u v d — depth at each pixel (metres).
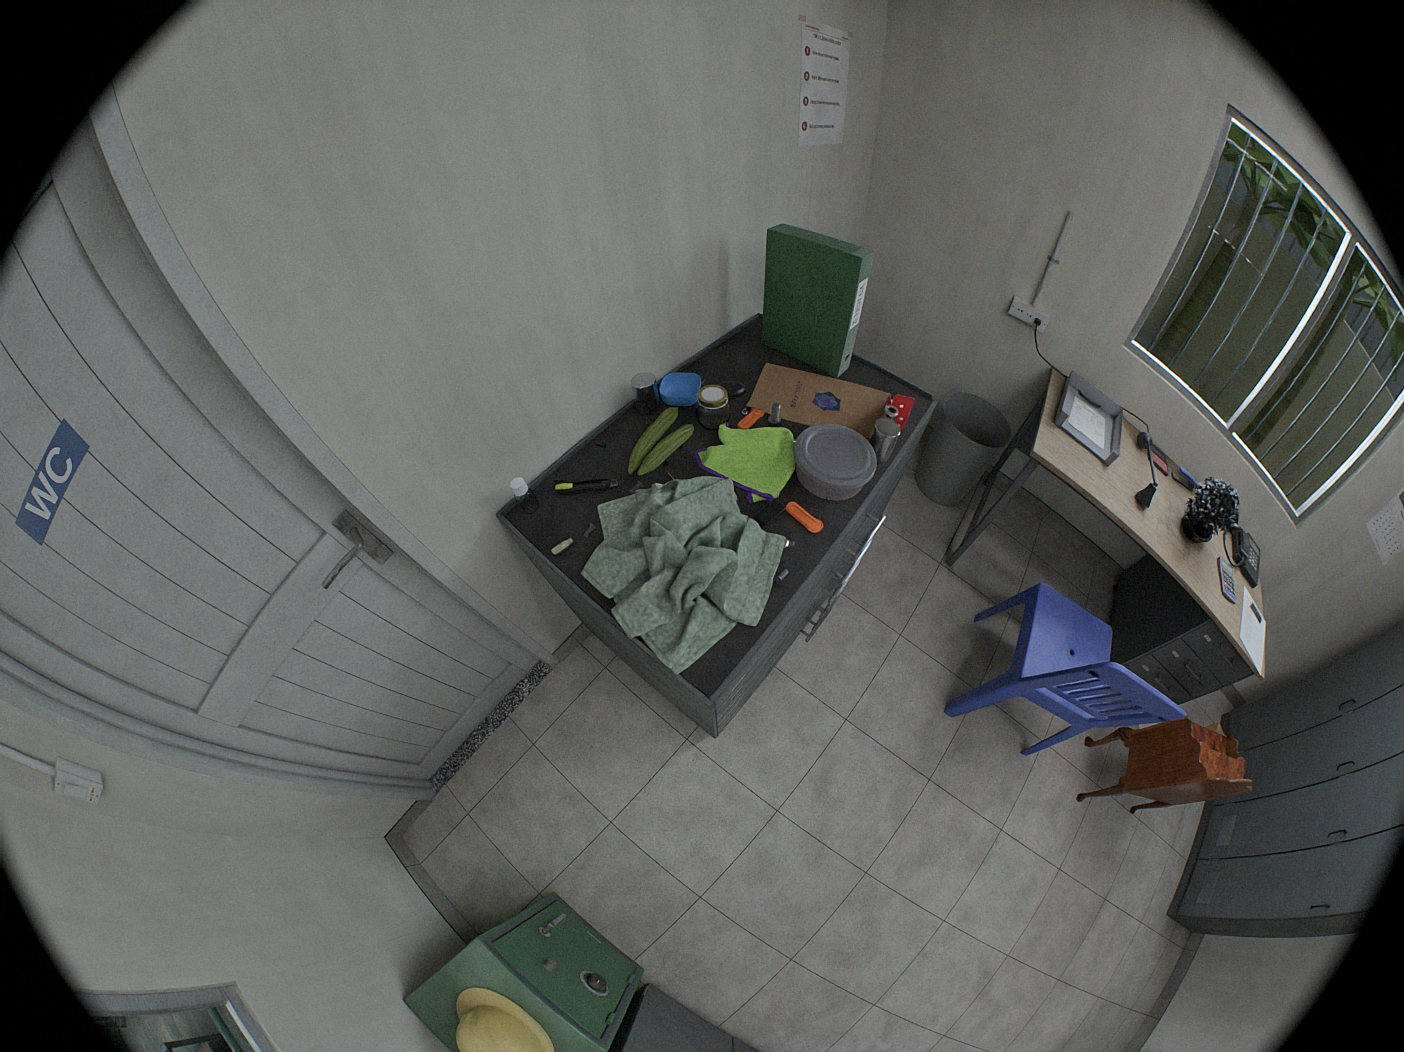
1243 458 0.681
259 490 0.461
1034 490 1.670
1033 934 0.882
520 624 1.215
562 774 1.353
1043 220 0.831
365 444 0.552
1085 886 0.922
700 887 1.154
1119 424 0.988
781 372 1.072
